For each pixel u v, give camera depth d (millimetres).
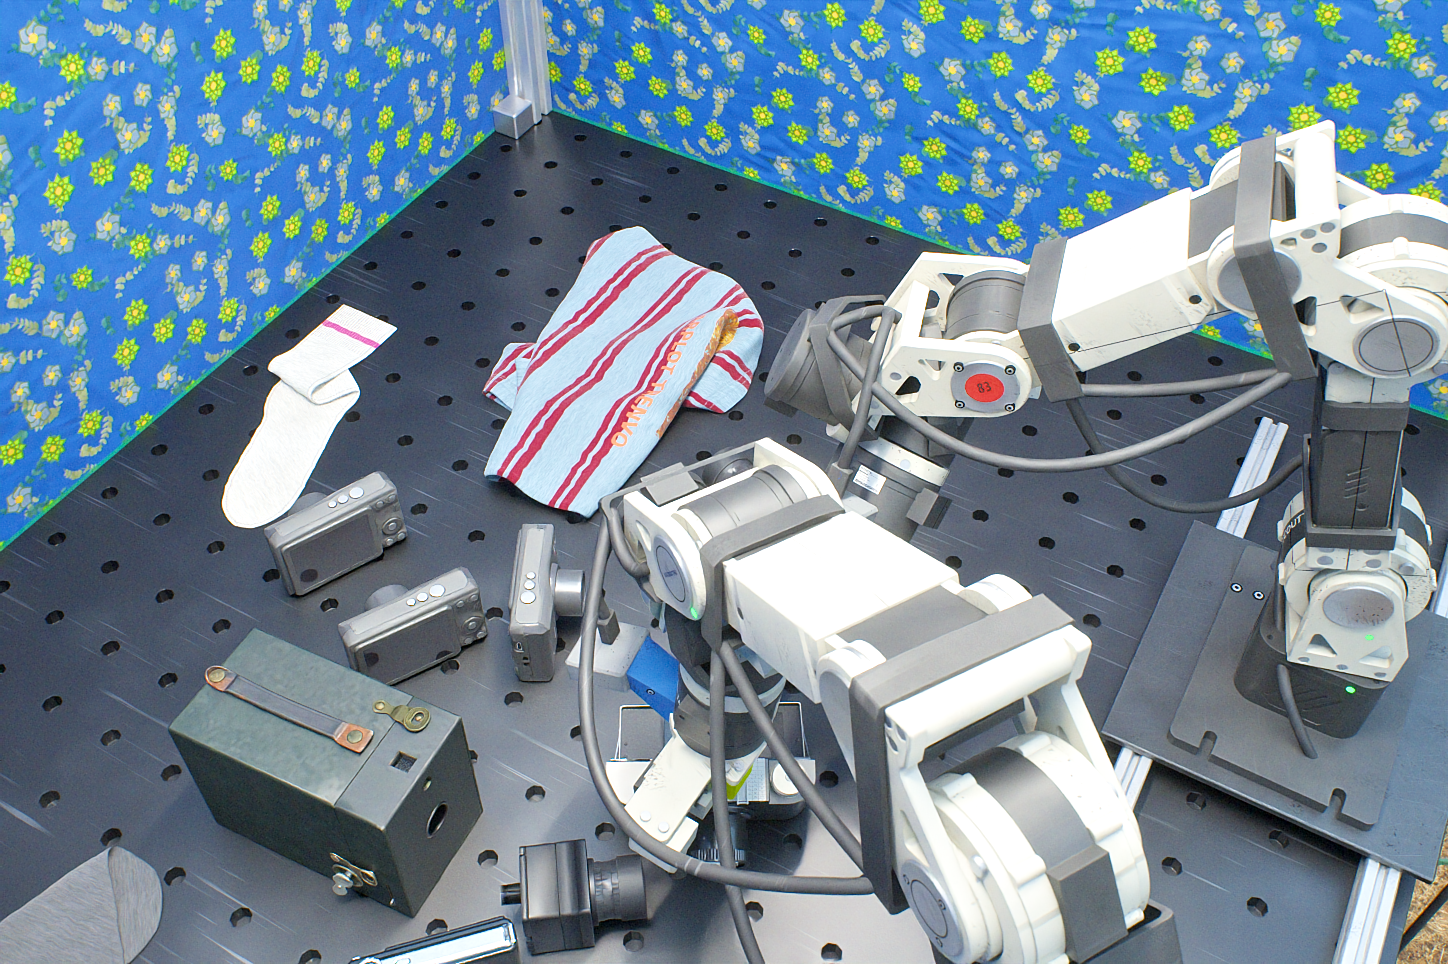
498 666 954
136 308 1043
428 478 1068
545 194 1307
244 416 1109
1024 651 493
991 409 757
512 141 1362
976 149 1178
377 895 832
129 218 1004
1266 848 872
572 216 1285
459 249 1251
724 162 1329
